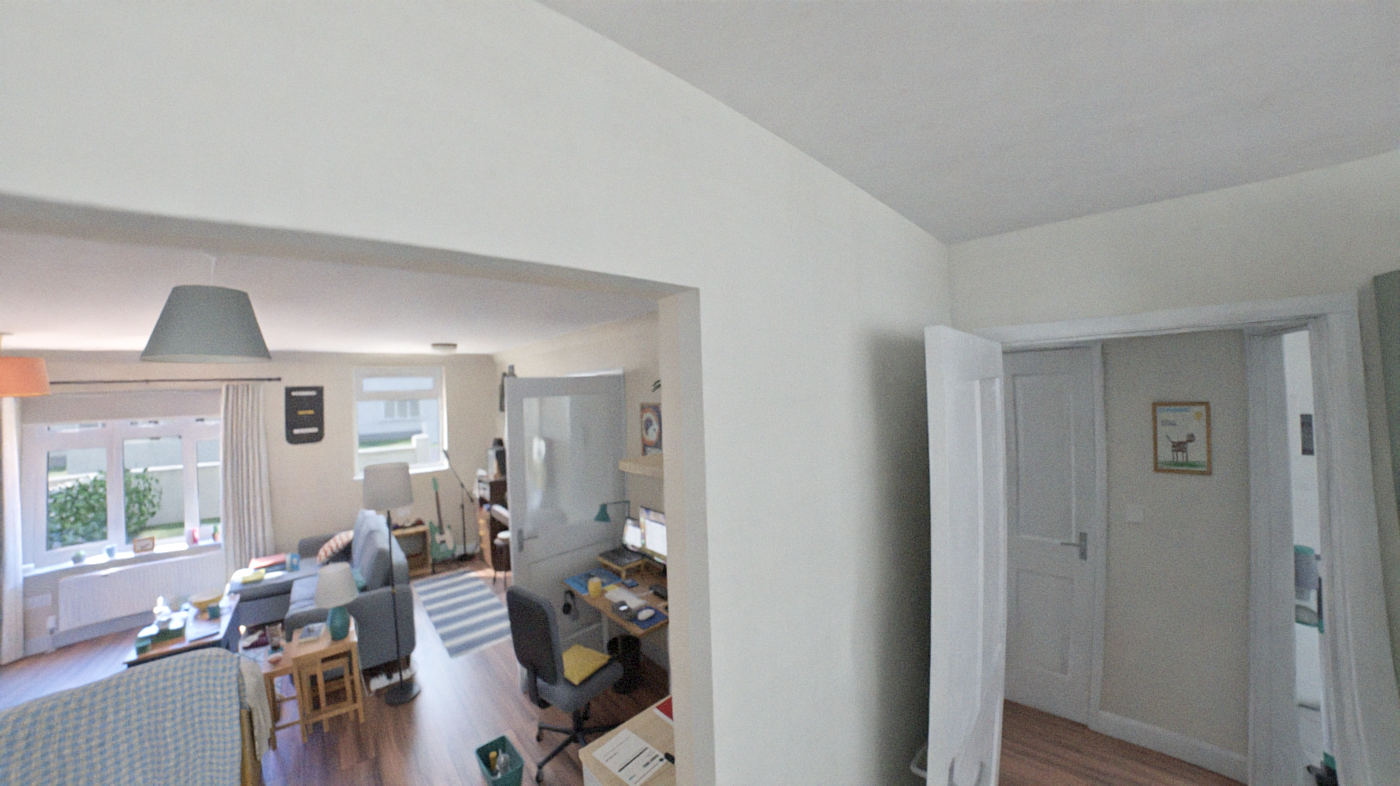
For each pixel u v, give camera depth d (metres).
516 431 3.041
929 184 1.210
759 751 0.823
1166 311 1.255
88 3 0.281
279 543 4.269
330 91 0.403
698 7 0.601
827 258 1.080
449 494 5.584
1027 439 2.547
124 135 0.293
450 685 3.001
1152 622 2.034
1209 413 1.874
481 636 3.677
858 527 1.133
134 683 1.408
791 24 0.636
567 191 0.596
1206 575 1.873
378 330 3.355
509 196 0.539
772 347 0.904
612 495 3.566
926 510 1.496
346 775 2.122
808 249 1.020
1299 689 2.049
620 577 3.056
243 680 1.728
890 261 1.361
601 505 3.112
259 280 1.729
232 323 1.255
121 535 3.442
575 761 2.354
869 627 1.164
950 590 0.948
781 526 0.899
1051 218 1.466
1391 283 0.876
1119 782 1.837
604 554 3.223
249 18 0.351
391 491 2.796
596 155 0.631
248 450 4.090
